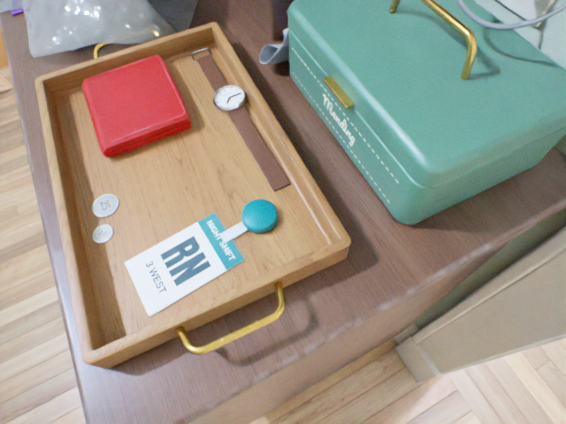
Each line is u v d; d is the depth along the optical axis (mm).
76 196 343
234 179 346
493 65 293
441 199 293
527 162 320
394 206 311
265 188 339
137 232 322
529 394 1004
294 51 373
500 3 375
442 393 1014
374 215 327
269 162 351
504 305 554
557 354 1051
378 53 306
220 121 383
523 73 288
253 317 287
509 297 535
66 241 293
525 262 463
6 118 1612
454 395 1010
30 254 1278
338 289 296
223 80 410
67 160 363
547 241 419
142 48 411
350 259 308
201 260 304
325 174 352
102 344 270
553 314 471
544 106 270
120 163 361
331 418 996
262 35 460
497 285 533
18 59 457
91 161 364
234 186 342
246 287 269
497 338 607
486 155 258
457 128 263
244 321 286
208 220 323
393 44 311
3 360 1105
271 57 427
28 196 1400
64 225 301
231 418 536
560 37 338
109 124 363
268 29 447
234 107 380
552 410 983
